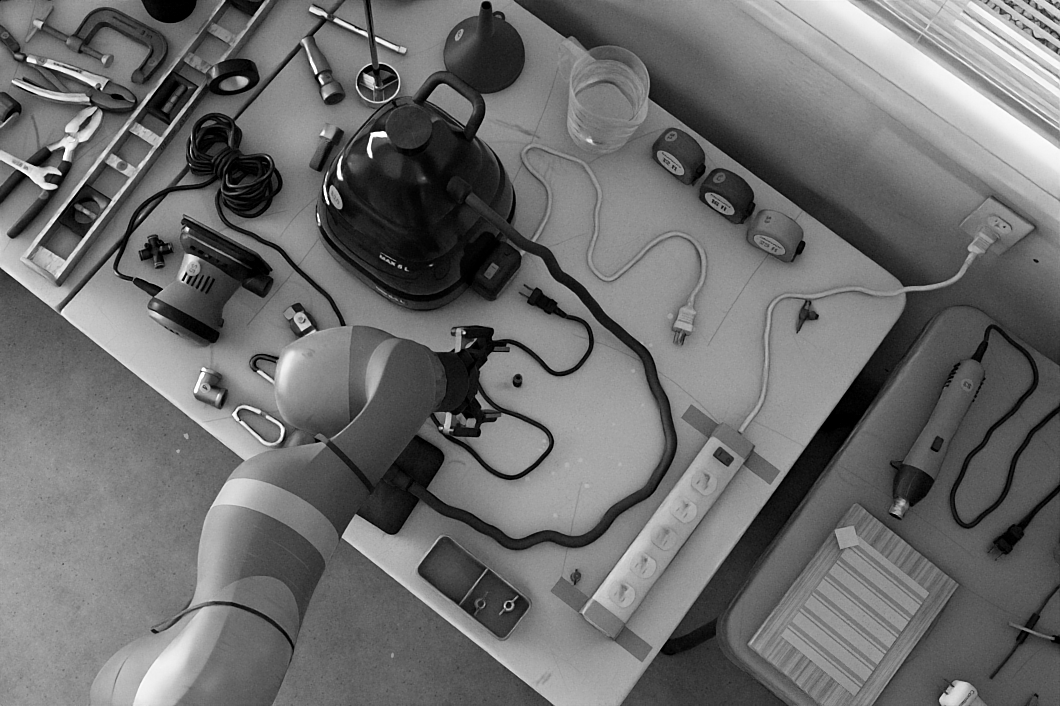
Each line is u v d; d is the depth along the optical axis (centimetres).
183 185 185.4
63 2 191.8
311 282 183.0
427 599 174.0
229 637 124.5
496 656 172.8
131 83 189.3
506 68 189.8
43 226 183.3
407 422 145.3
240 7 191.7
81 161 186.0
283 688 241.0
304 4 193.9
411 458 175.7
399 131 155.6
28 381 252.1
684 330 183.0
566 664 172.9
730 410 182.7
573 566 176.1
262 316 182.0
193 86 187.6
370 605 245.6
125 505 247.4
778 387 183.9
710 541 178.0
